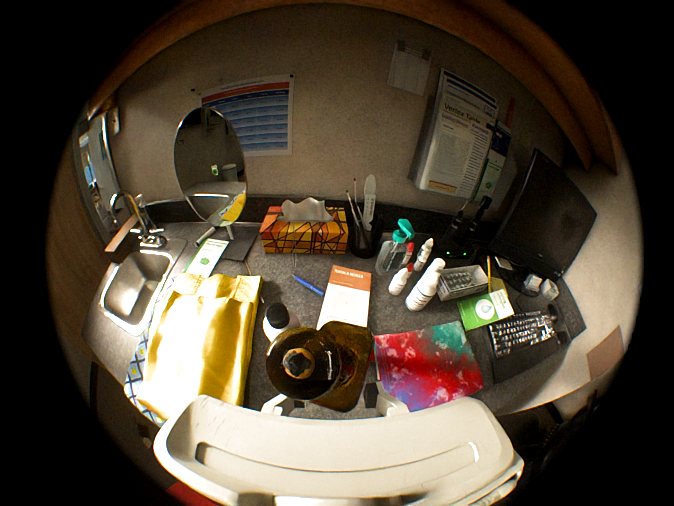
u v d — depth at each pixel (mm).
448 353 315
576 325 274
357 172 489
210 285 354
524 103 251
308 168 473
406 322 381
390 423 72
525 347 298
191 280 360
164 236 466
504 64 122
